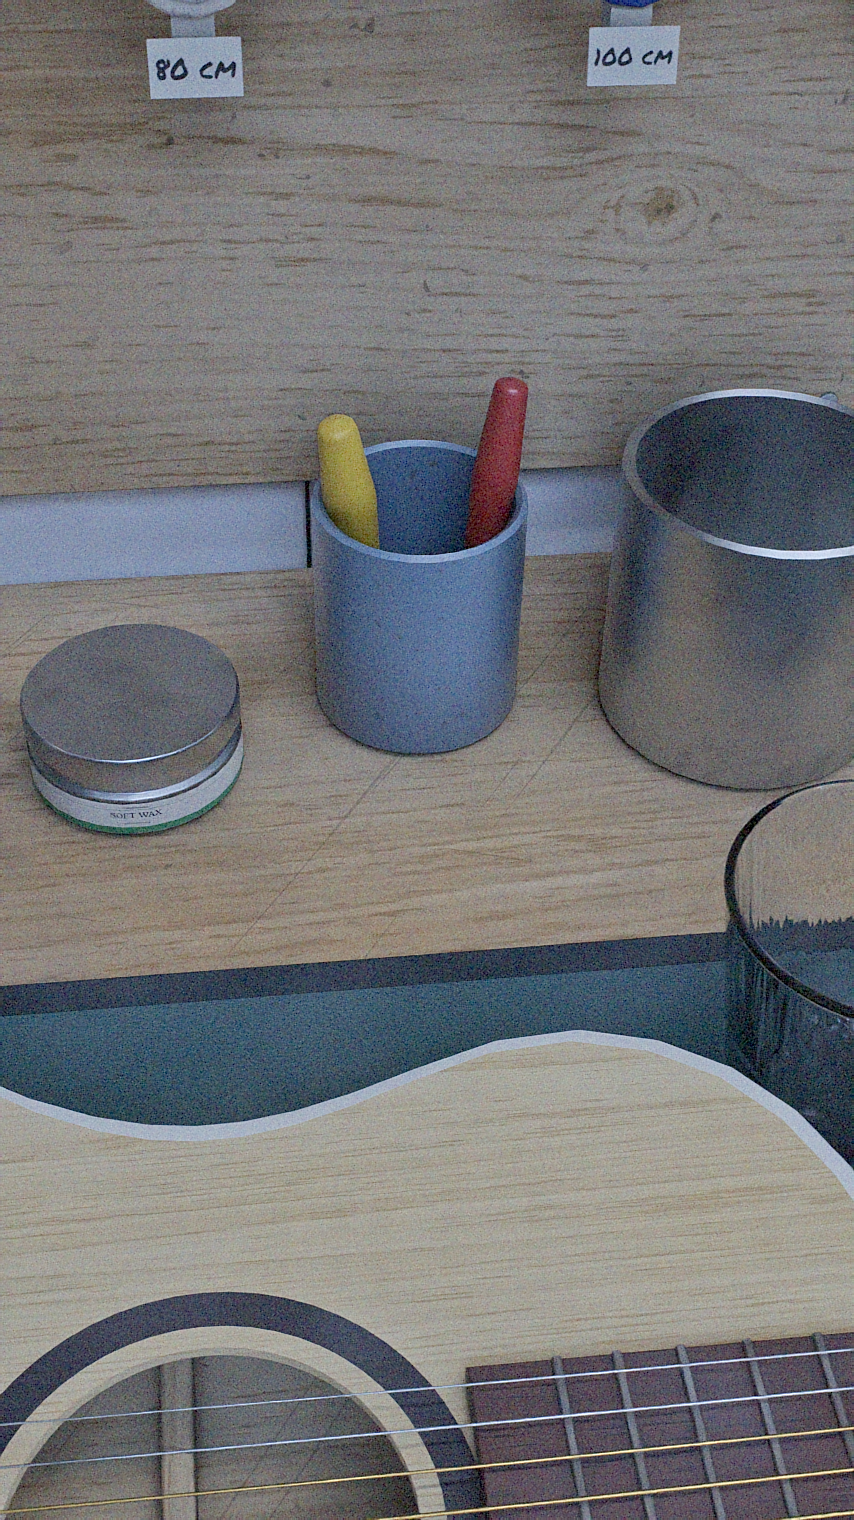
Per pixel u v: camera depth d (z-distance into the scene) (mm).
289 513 701
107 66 558
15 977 556
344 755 633
